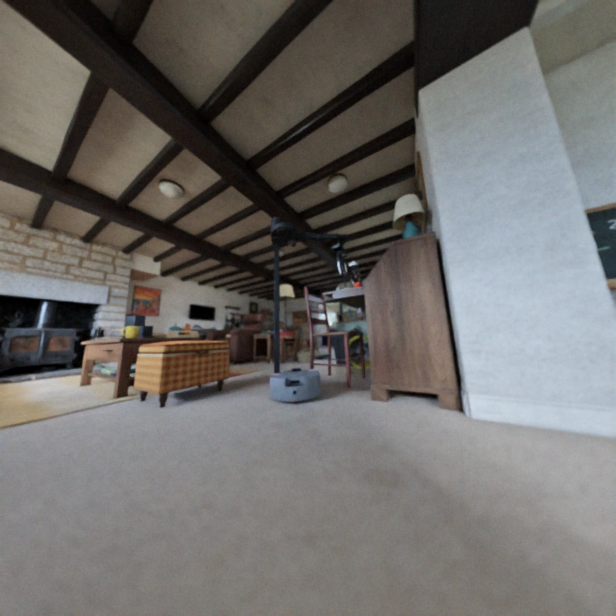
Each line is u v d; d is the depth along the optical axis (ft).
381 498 1.467
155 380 3.769
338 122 5.077
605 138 3.693
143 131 5.126
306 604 0.895
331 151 5.858
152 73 3.842
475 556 1.064
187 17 3.358
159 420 3.123
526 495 1.448
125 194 6.926
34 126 4.922
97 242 10.359
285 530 1.247
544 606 0.862
